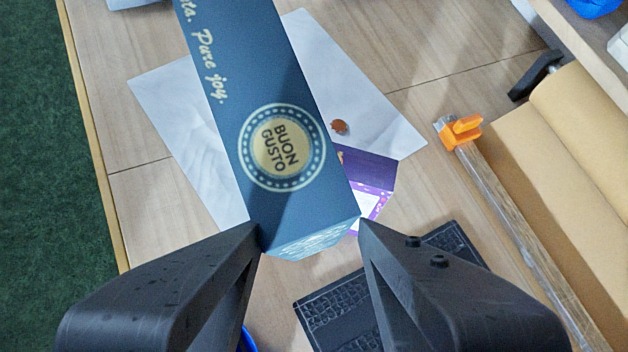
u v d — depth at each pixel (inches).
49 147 58.00
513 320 2.77
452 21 26.90
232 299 4.63
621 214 19.06
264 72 5.71
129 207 19.03
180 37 23.89
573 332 18.25
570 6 17.71
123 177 19.66
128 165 19.96
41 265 51.18
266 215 5.29
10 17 67.84
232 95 5.65
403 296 3.76
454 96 24.06
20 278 50.27
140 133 20.81
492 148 22.60
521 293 3.13
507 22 27.42
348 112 22.71
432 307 3.05
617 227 19.59
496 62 25.68
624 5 18.13
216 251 4.12
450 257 3.94
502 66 25.55
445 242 19.79
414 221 20.22
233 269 4.22
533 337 2.69
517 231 19.84
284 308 17.74
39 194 55.19
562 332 2.71
